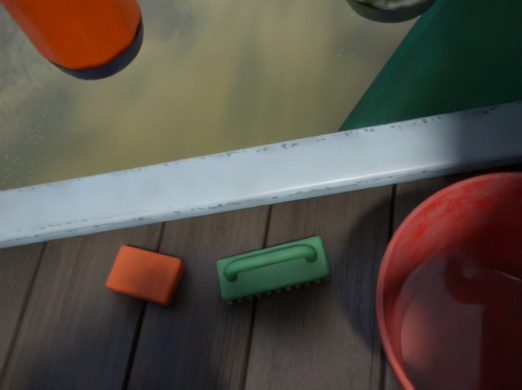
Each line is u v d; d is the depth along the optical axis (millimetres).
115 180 836
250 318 771
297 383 725
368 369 720
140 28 510
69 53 477
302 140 815
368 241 790
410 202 804
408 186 814
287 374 732
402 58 837
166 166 832
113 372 766
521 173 552
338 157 796
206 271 806
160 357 765
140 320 798
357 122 1063
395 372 495
